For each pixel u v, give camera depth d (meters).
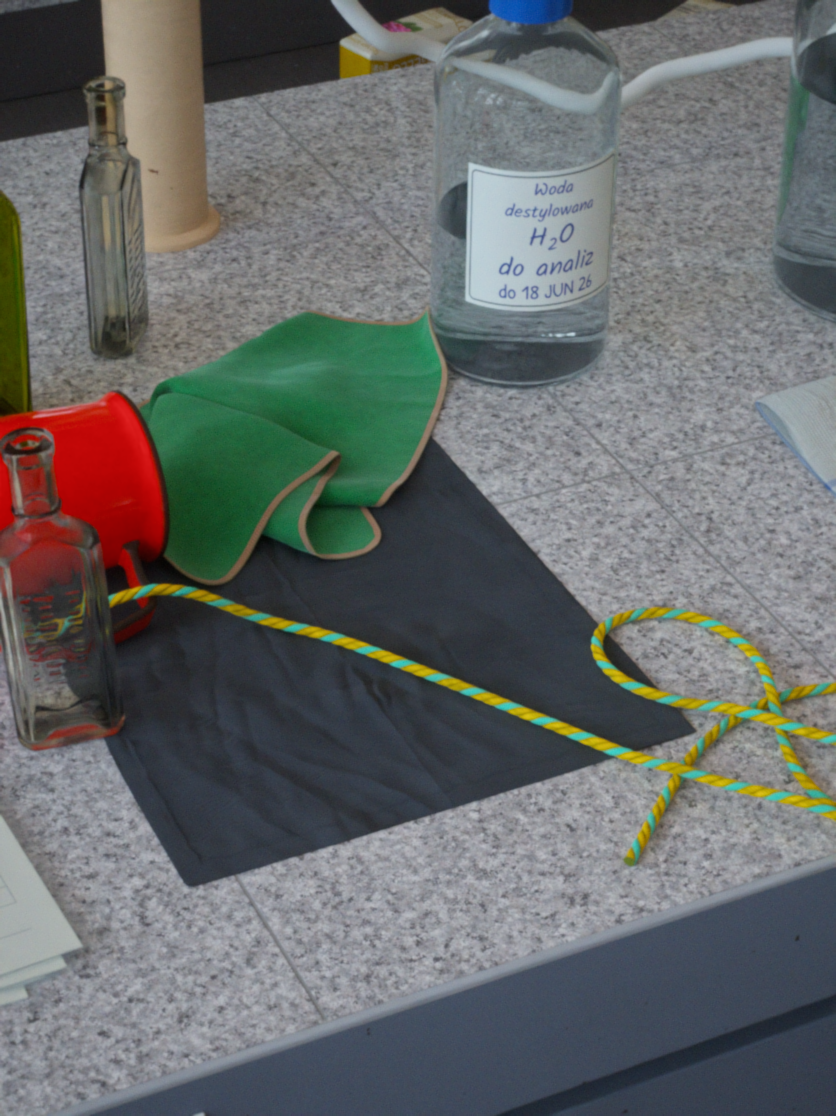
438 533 1.265
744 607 1.218
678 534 1.269
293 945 1.023
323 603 1.215
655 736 1.134
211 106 1.675
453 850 1.072
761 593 1.228
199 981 1.006
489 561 1.246
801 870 1.064
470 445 1.335
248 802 1.094
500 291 1.344
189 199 1.503
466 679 1.168
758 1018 1.103
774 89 1.708
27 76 1.910
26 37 1.893
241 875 1.057
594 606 1.217
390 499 1.290
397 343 1.419
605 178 1.328
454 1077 1.034
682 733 1.136
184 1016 0.990
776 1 1.833
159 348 1.414
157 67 1.449
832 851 1.074
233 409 1.318
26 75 1.909
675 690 1.164
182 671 1.170
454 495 1.294
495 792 1.102
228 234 1.527
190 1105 0.974
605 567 1.244
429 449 1.329
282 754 1.121
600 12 2.068
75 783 1.105
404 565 1.242
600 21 2.053
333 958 1.017
